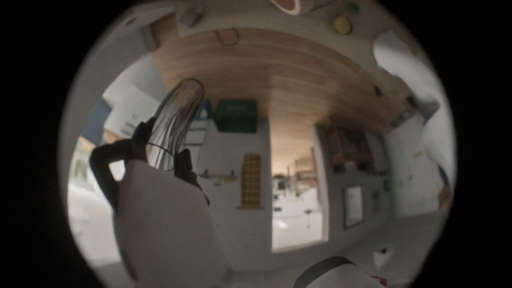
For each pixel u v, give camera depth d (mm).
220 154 1520
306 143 2572
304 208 5859
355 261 655
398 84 312
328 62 765
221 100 1374
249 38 638
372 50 111
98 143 635
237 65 928
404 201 960
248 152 1567
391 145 1568
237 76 1066
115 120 596
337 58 680
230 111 1290
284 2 62
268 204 1323
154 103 1137
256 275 877
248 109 1327
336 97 1209
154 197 50
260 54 809
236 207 1230
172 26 319
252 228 1213
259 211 1299
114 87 529
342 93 1114
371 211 1352
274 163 4026
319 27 129
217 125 1491
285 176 6233
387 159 1719
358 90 972
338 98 1216
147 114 1047
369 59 150
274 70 988
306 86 1147
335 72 856
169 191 68
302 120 1796
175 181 83
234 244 1114
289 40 633
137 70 573
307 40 594
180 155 145
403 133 1121
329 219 1285
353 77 824
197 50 679
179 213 64
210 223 96
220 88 1212
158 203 51
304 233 2579
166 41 448
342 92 1099
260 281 753
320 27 128
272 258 1071
